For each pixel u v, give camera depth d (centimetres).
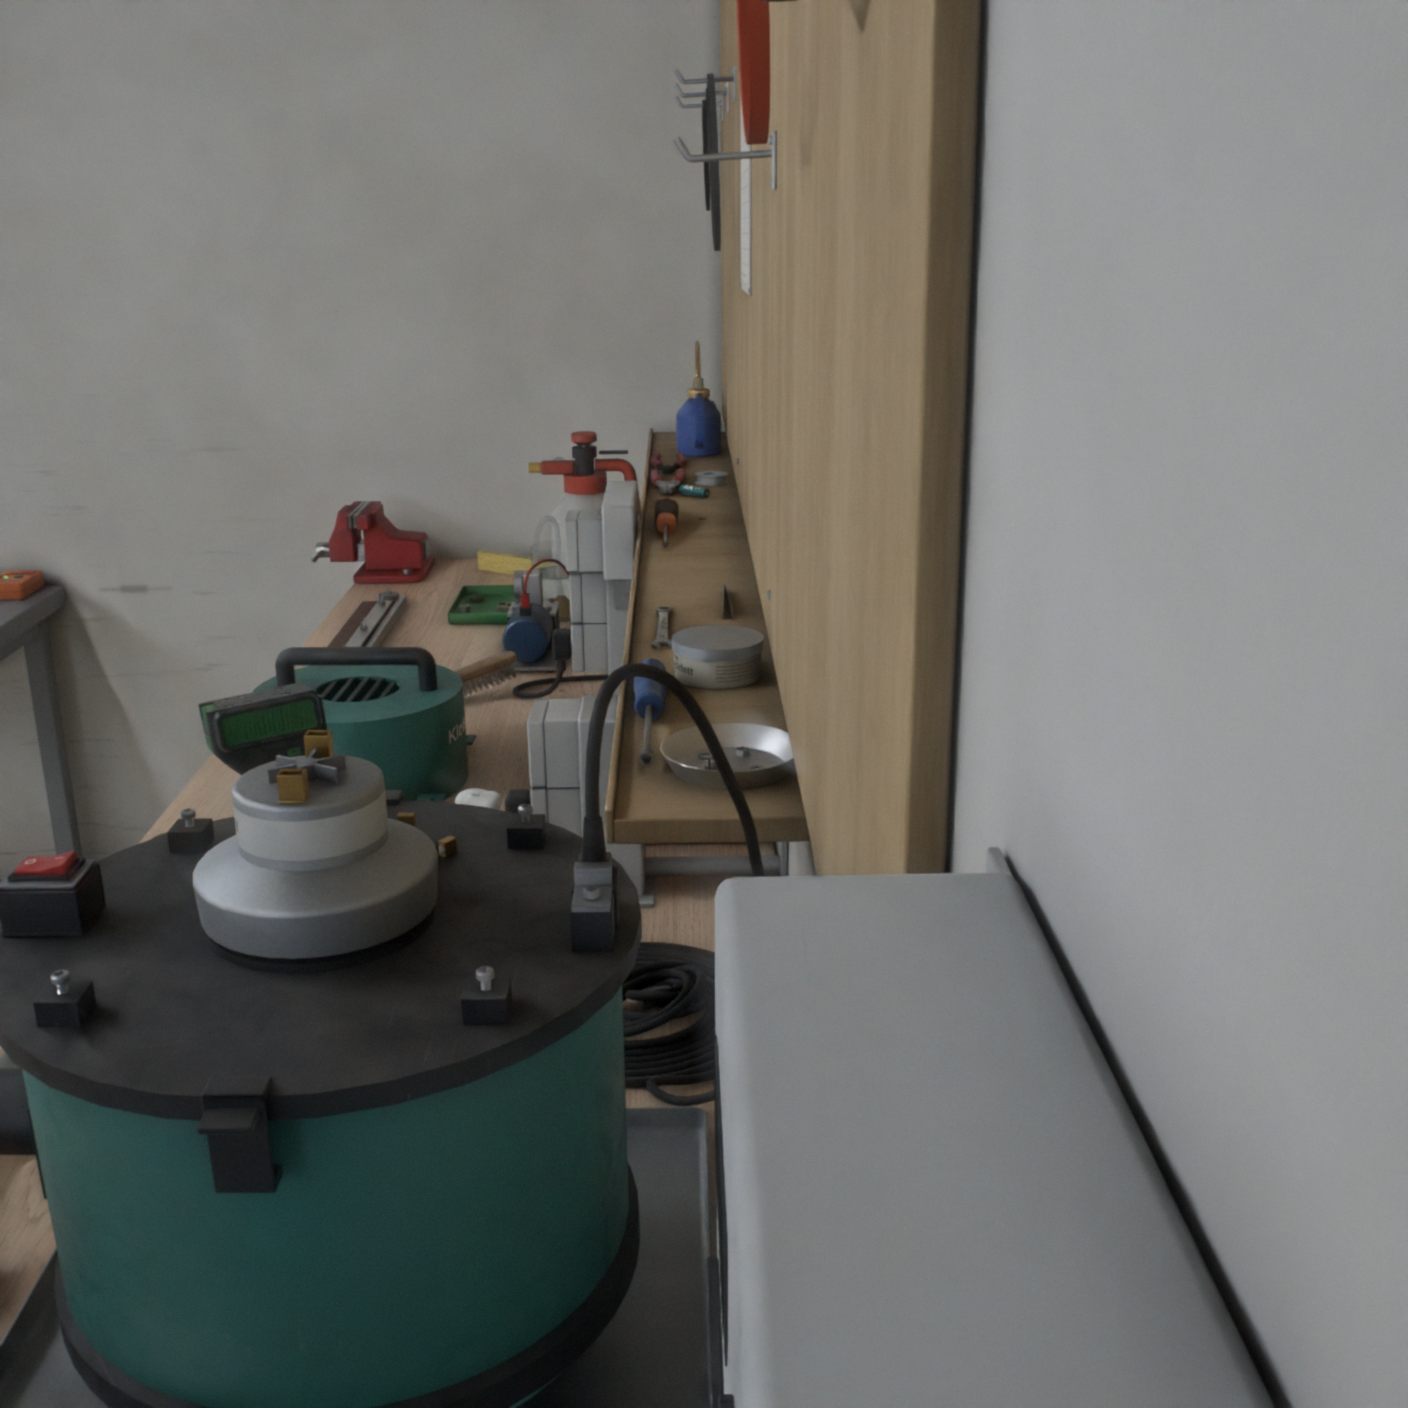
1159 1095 31.3
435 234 280.4
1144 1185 29.4
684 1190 106.3
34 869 81.4
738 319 202.4
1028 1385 24.4
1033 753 42.5
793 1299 26.5
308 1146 69.4
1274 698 24.9
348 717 169.0
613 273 283.4
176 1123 69.1
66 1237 77.1
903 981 37.4
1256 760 25.8
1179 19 28.8
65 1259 78.4
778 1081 33.2
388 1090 68.3
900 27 53.0
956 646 54.3
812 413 91.4
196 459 292.9
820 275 84.8
